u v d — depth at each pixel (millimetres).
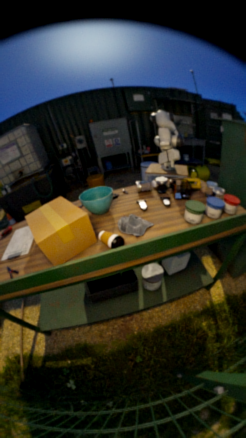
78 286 1328
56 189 2506
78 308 1181
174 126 710
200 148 3271
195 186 763
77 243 595
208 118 2330
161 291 1116
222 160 805
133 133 2947
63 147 2934
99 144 2747
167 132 674
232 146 617
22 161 2113
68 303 1232
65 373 936
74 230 549
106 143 2749
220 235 540
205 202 691
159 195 817
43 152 2665
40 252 702
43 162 2518
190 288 1062
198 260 1205
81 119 2500
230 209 567
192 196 751
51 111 2181
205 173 2295
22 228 919
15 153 1925
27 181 2416
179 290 1079
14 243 819
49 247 528
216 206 536
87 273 555
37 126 2383
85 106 2242
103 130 2490
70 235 551
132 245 489
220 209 543
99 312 1121
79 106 2200
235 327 787
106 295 1115
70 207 602
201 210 531
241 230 564
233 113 1618
